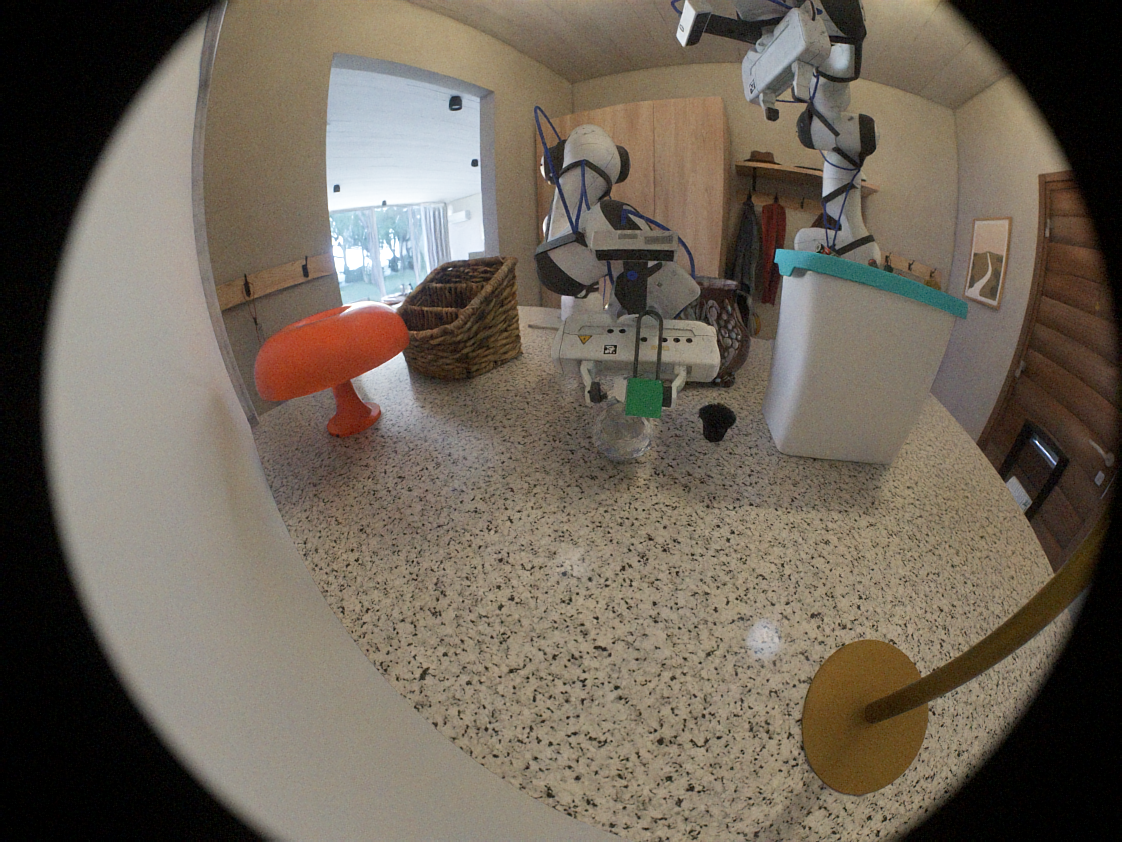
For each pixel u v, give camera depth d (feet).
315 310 3.413
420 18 2.296
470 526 1.071
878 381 1.022
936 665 0.311
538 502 1.192
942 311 0.740
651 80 5.468
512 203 6.337
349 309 1.378
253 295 2.458
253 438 1.470
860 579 0.713
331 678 0.274
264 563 0.390
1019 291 1.560
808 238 2.033
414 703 0.486
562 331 1.237
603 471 1.353
